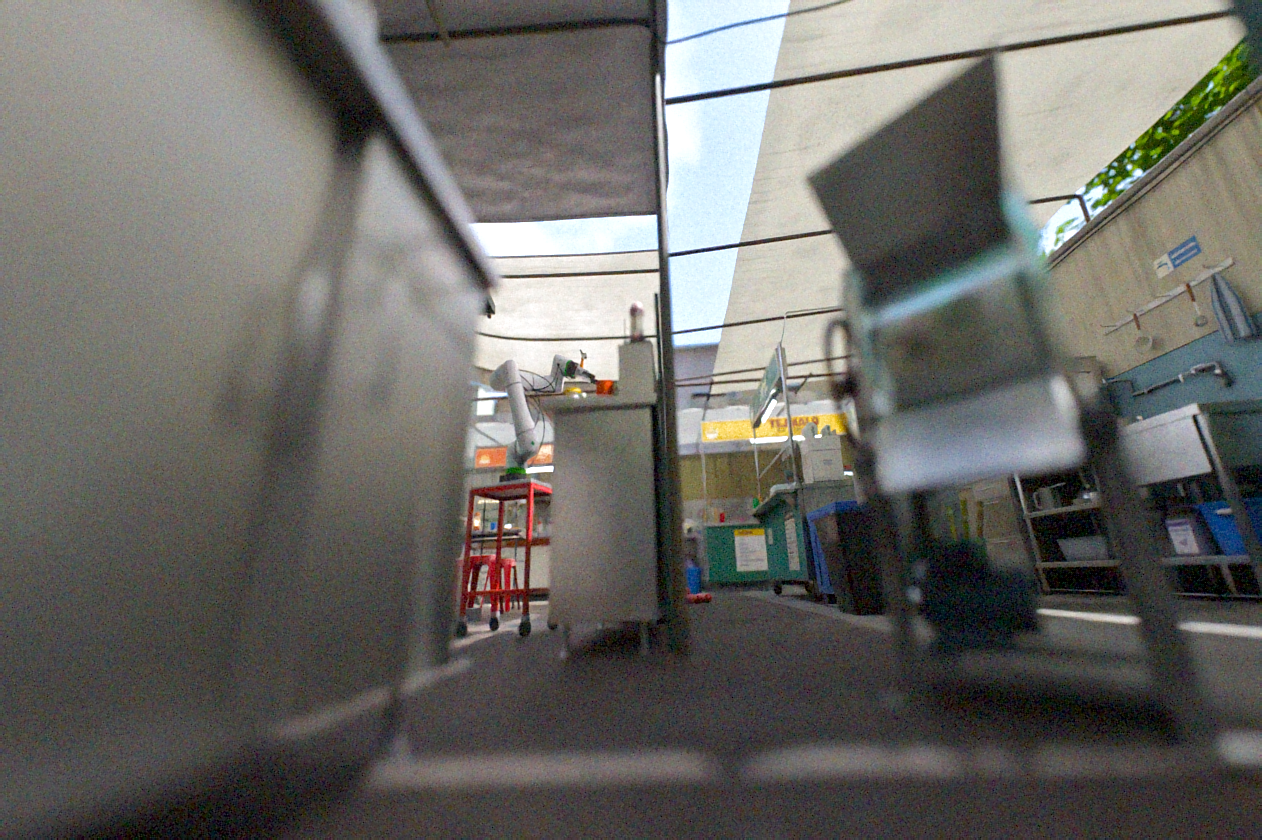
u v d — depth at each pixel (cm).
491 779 64.8
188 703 41.4
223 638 44.9
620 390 187.2
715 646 173.9
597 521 175.1
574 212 331.5
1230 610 206.1
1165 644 65.4
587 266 393.8
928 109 96.4
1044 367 83.7
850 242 111.2
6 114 31.4
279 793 63.5
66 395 33.9
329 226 61.4
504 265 394.4
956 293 97.8
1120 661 90.7
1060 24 239.4
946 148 95.6
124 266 37.9
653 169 296.6
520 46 230.9
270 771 71.6
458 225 88.6
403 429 70.8
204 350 44.3
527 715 95.2
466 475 92.3
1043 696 91.3
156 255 40.4
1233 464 230.8
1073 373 77.2
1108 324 340.3
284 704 47.1
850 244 111.3
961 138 93.7
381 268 67.0
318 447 53.9
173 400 41.3
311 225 58.7
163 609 39.7
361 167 65.5
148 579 38.7
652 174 300.3
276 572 49.2
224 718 44.6
